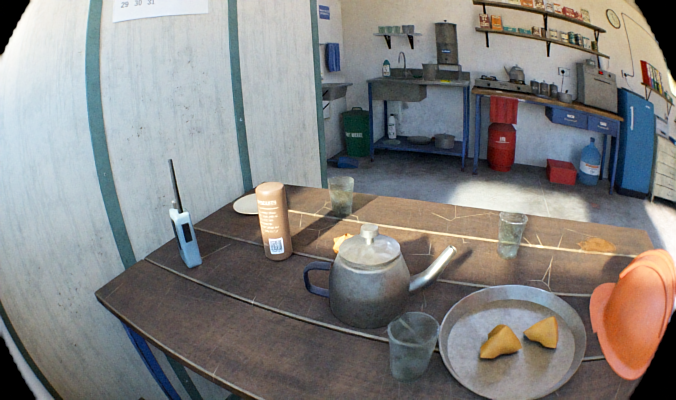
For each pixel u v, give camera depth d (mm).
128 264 682
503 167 3234
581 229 687
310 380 409
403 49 3587
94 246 594
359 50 3804
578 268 549
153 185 748
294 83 1252
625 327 290
